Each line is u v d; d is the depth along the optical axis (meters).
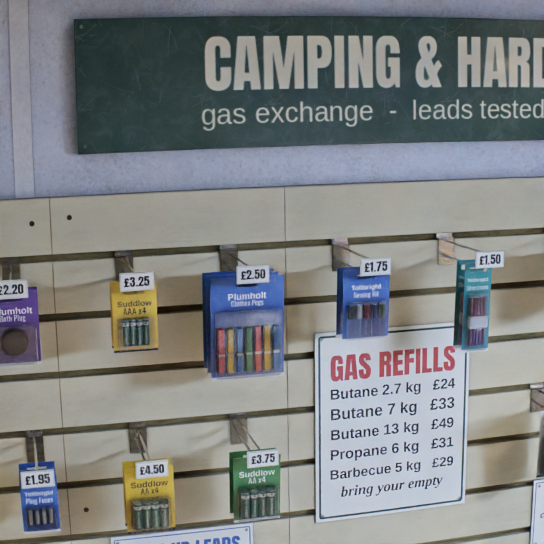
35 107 1.705
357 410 1.912
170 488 1.708
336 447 1.915
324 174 1.845
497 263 1.728
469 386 1.965
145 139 1.736
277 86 1.775
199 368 1.830
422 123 1.849
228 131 1.767
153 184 1.775
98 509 1.829
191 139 1.755
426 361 1.929
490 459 2.004
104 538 1.841
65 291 1.751
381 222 1.866
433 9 1.842
